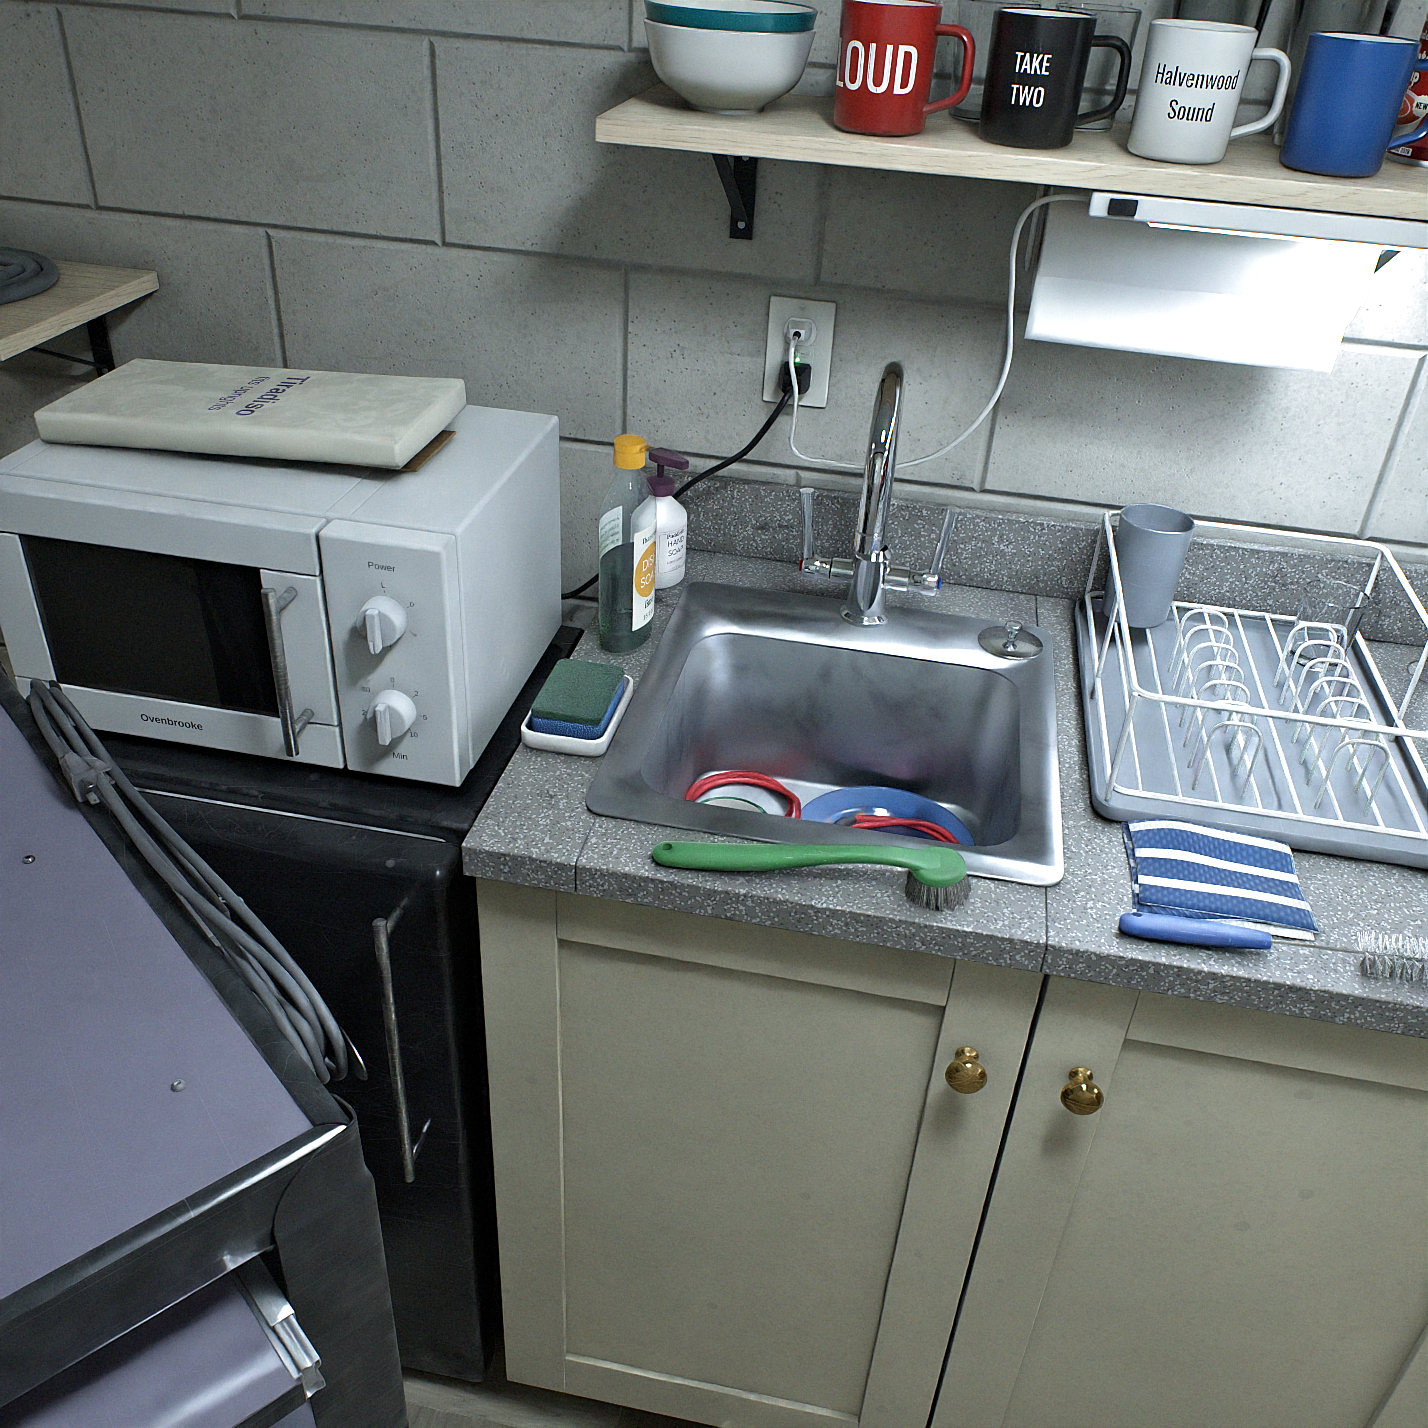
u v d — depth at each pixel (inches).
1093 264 45.61
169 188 56.03
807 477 57.54
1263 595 55.73
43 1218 22.87
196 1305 25.39
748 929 41.73
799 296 53.43
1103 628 55.19
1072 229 45.31
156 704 47.62
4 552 45.23
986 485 56.19
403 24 50.76
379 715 44.20
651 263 53.85
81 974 27.78
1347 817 44.49
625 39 49.55
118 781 33.30
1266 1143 42.84
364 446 44.61
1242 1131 42.76
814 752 55.33
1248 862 41.90
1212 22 41.01
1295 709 50.41
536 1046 46.58
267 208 55.68
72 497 43.57
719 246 52.97
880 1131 46.02
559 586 56.20
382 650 44.41
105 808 32.26
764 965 42.43
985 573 57.60
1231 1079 41.66
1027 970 39.33
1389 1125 41.43
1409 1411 48.19
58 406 46.86
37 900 29.62
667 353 55.75
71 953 28.28
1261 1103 41.96
